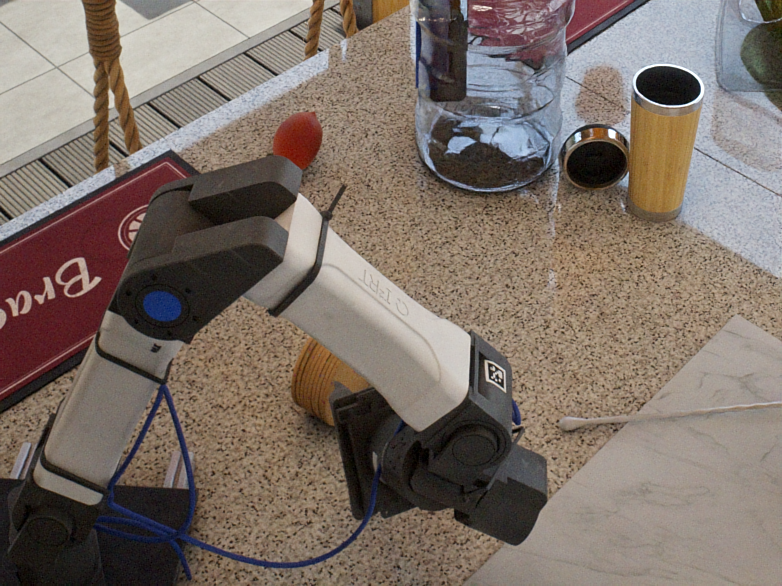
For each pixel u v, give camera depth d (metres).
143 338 0.887
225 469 1.206
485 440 0.934
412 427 0.938
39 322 1.336
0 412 1.237
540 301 1.422
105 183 1.535
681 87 1.530
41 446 1.009
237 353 1.328
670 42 1.875
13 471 1.159
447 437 0.941
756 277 1.475
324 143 1.629
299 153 1.541
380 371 0.919
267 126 1.650
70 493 0.964
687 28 1.909
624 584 1.130
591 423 1.274
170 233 0.870
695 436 1.275
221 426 1.248
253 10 3.626
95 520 0.979
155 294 0.851
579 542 1.164
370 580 1.119
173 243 0.862
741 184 1.614
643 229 1.532
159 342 0.889
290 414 1.267
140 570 1.079
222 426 1.248
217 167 1.575
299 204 0.894
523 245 1.496
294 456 1.224
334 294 0.882
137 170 1.554
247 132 1.637
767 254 1.509
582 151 1.570
